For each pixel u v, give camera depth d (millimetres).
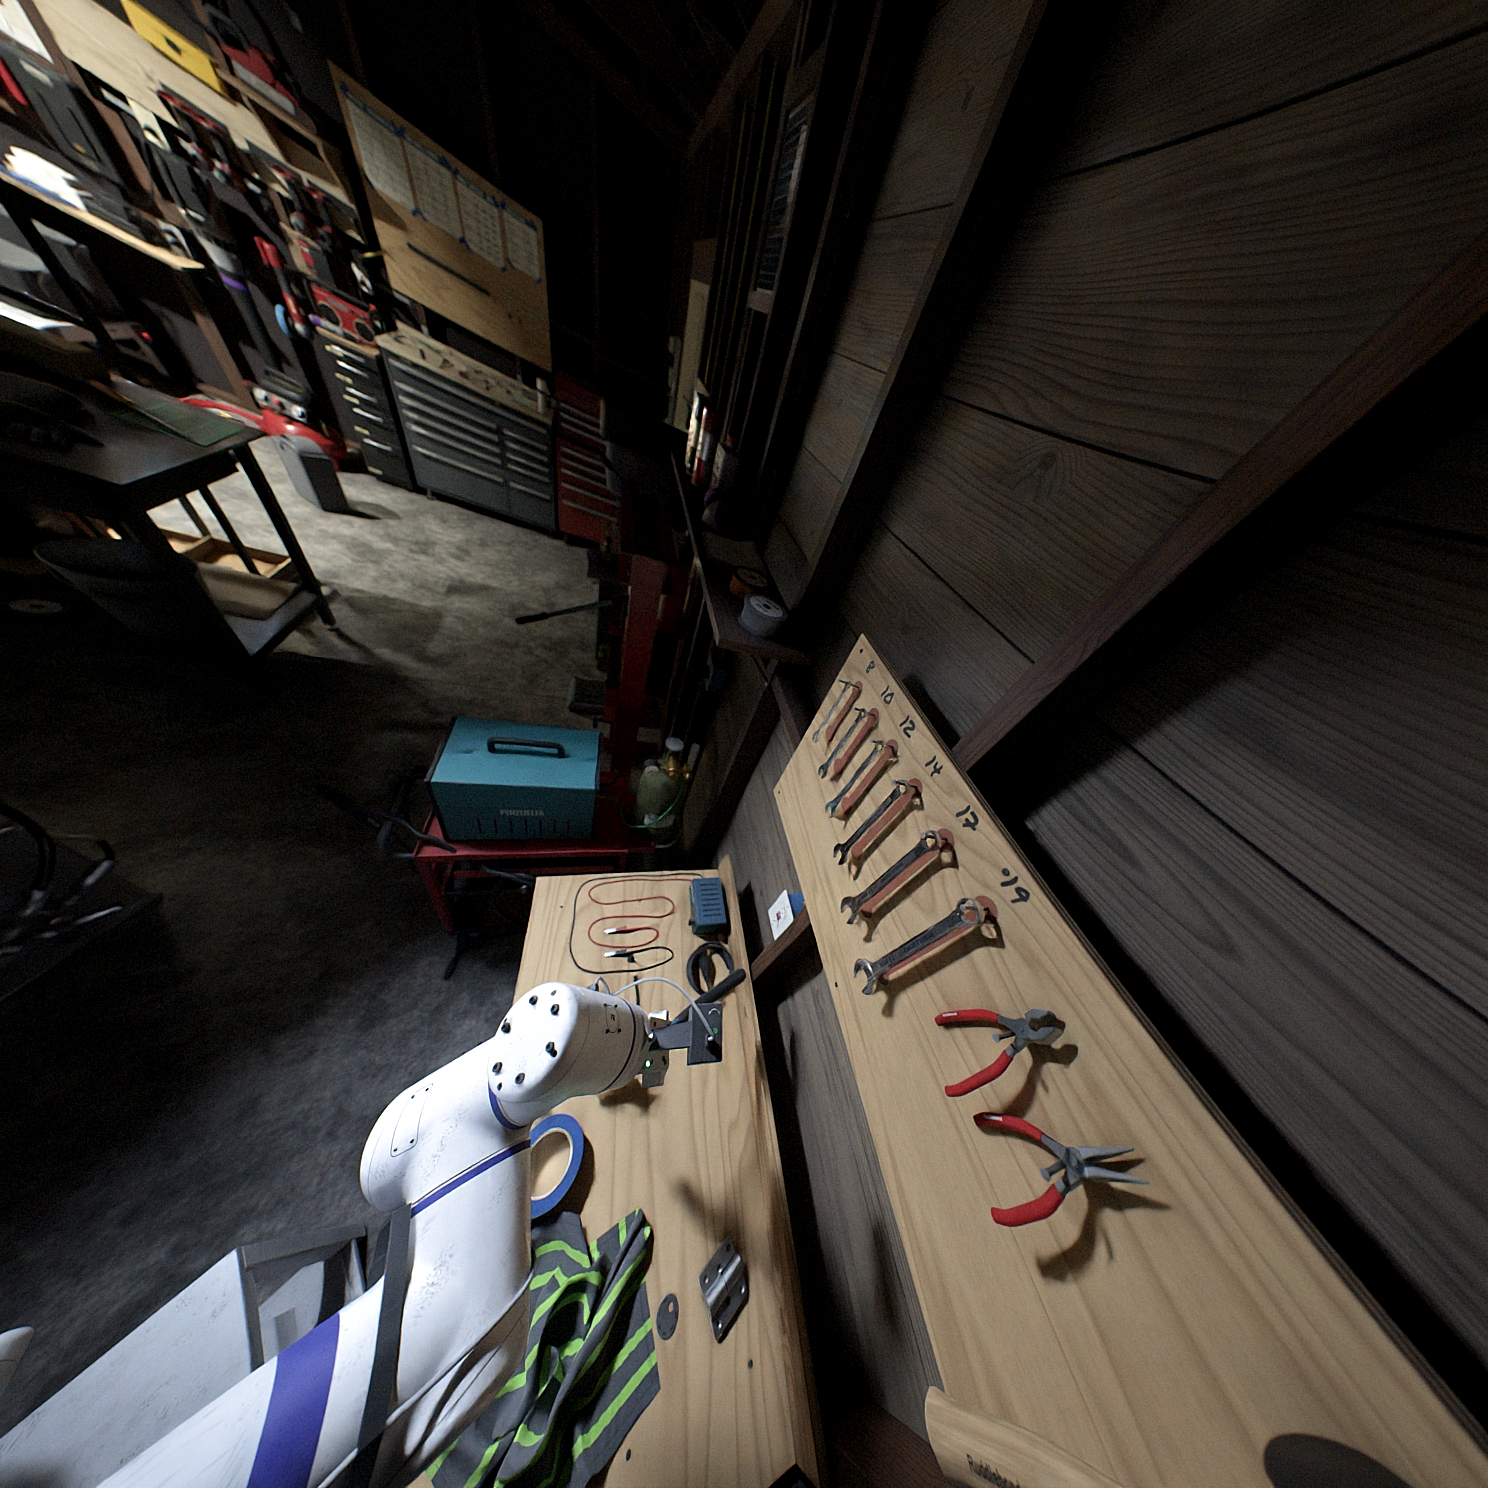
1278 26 415
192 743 1814
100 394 1669
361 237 3070
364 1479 330
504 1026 436
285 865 1632
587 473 3760
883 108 890
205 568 2117
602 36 2869
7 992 1292
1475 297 257
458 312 3349
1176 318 434
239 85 2640
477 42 2773
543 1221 719
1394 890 301
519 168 3074
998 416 601
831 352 1083
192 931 1452
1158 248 457
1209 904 367
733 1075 954
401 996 1490
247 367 3469
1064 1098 364
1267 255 389
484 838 1255
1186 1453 310
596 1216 755
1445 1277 294
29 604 1756
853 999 629
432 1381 351
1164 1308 314
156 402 1753
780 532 1307
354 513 3204
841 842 686
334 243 3006
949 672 632
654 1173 811
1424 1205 296
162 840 1582
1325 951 321
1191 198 442
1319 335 357
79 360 1676
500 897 1656
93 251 3123
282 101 2723
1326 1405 263
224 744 1847
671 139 3062
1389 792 304
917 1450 604
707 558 1002
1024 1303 394
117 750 1725
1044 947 381
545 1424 626
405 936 1600
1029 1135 378
